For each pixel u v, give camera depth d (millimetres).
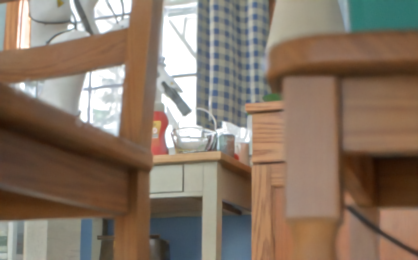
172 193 2380
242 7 2889
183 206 2685
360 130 605
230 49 2799
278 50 610
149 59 1073
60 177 894
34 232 2090
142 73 1064
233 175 2489
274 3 2828
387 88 601
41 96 2099
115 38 1107
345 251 2269
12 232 2620
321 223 602
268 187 2363
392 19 642
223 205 2596
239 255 2836
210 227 2319
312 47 591
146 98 1065
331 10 2502
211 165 2331
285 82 614
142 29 1078
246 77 2872
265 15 2756
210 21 2783
